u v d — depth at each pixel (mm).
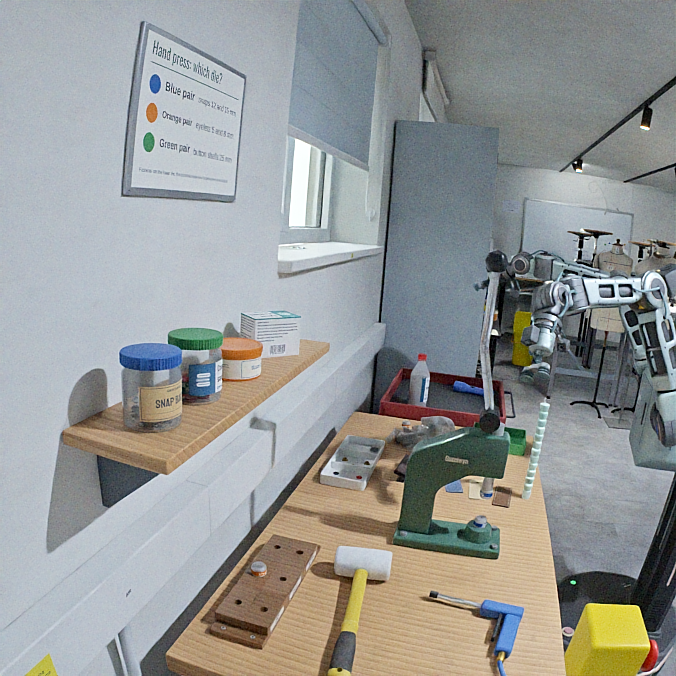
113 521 663
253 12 842
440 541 1024
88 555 607
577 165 5794
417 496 1035
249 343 829
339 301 1724
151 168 650
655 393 1236
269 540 976
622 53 2300
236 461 952
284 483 1396
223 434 997
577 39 2274
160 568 704
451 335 2363
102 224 585
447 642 756
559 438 3941
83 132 518
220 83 777
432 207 2276
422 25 2479
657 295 1174
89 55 491
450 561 989
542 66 2847
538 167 7504
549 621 797
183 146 714
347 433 1616
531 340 1057
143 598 659
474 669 692
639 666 423
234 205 920
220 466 923
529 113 4172
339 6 1453
